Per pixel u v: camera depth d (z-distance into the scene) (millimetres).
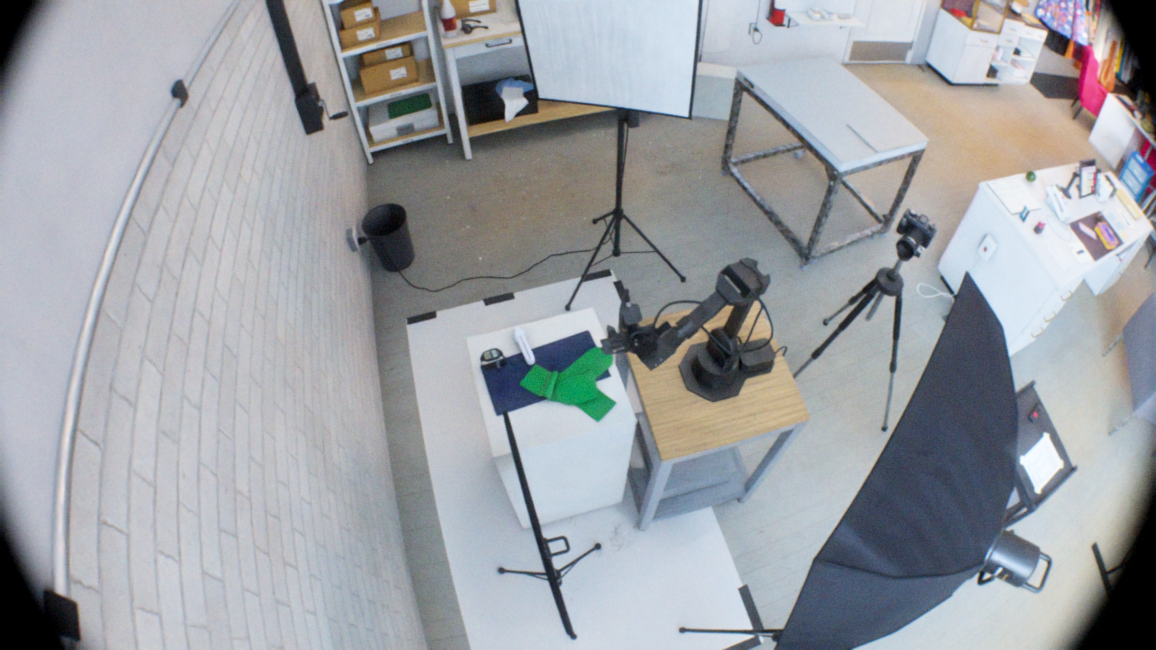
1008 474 660
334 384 1876
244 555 870
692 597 1987
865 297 1953
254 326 1273
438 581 2056
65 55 376
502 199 3391
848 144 2444
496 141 3756
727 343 1541
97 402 563
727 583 2012
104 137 487
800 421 1575
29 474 271
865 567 532
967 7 4117
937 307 2797
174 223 920
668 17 1533
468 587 2042
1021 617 1632
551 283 2983
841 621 664
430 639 1897
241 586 808
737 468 2172
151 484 647
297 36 2125
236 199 1288
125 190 541
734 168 3353
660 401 1640
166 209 889
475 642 1895
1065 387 2375
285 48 1835
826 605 630
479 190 3450
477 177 3528
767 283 1327
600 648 1876
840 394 2511
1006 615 1666
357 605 1366
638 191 3399
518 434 1590
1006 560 621
